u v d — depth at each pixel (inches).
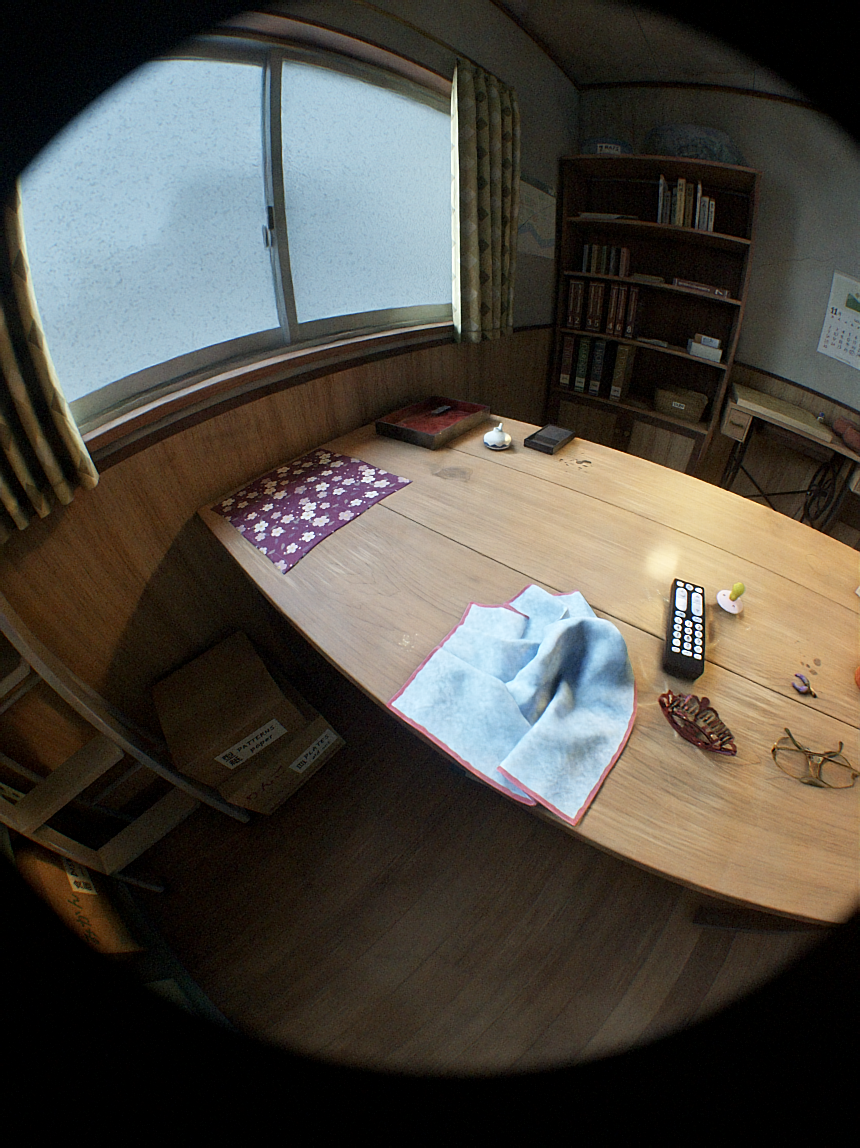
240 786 22.41
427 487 25.40
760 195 29.90
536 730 10.89
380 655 14.55
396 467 27.92
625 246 52.07
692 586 16.12
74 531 15.97
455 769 29.87
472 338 40.70
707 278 46.07
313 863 23.40
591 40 18.19
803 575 16.88
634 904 18.78
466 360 45.90
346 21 8.87
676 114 28.10
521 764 10.17
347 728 36.47
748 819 7.32
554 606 15.32
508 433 33.21
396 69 16.52
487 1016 10.85
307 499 24.43
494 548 20.07
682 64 17.21
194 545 25.17
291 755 27.13
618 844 7.91
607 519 22.14
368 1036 8.40
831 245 26.35
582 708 12.19
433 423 34.81
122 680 21.31
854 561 17.32
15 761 10.89
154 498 20.96
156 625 23.66
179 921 14.06
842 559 17.66
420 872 23.70
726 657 13.27
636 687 12.67
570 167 41.28
